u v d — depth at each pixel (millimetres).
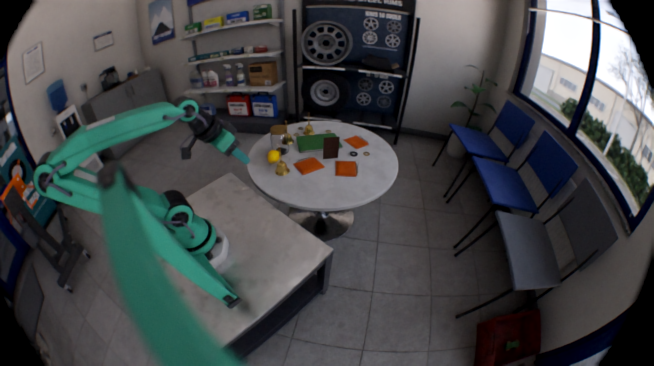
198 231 486
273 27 1696
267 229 678
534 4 600
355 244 1189
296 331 792
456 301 854
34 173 110
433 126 2096
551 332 371
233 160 1809
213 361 51
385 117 2097
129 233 93
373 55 1685
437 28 1393
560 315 381
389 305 890
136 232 95
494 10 1029
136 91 1869
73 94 1144
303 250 622
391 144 2050
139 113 275
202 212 719
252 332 663
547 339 365
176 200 428
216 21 1508
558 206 667
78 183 204
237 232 662
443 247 1141
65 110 971
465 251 1100
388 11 1411
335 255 1133
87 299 603
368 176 880
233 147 483
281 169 865
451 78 1686
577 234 427
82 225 1056
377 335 768
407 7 1308
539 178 814
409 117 2104
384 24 1511
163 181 1571
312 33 1710
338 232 1242
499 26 1123
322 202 765
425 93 1876
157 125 313
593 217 346
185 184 1551
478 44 1350
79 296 582
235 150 494
